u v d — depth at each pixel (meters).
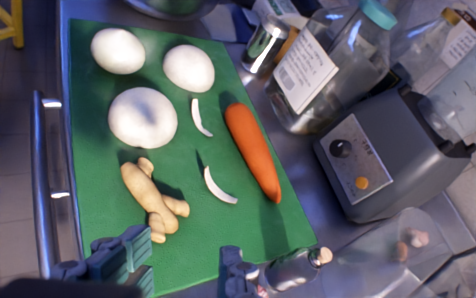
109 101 0.379
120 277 0.130
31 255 0.914
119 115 0.342
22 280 0.054
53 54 1.446
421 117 0.420
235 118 0.431
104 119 0.360
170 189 0.347
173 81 0.458
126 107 0.342
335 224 0.468
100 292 0.052
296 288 0.366
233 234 0.352
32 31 1.463
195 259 0.312
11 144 1.088
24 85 1.263
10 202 0.971
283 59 0.527
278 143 0.520
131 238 0.148
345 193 0.474
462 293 0.524
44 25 1.529
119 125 0.343
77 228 0.288
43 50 1.429
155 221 0.295
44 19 1.555
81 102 0.357
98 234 0.279
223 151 0.424
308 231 0.411
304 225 0.414
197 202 0.354
